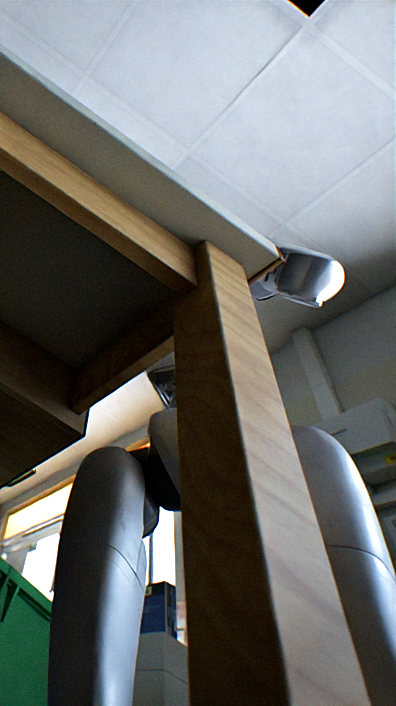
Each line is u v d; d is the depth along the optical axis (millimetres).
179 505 548
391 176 1774
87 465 590
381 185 1803
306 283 587
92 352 664
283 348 2379
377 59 1578
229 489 272
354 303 2125
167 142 1962
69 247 568
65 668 404
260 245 489
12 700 1022
